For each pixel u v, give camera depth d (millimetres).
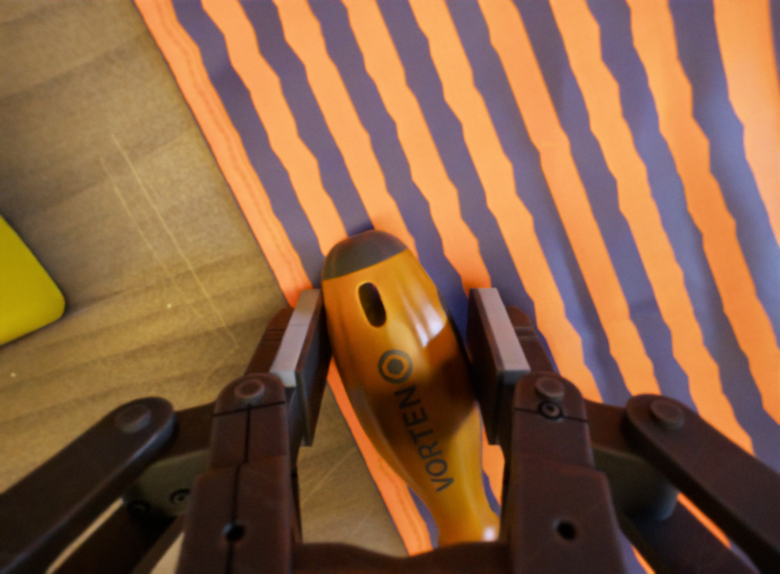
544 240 127
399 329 101
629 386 133
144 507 77
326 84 122
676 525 80
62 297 134
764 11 115
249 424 75
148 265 134
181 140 127
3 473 147
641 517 80
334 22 119
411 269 106
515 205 125
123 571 74
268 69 122
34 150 129
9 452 146
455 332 109
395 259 104
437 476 108
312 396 99
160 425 75
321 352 110
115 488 67
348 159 125
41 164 130
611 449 76
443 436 105
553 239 127
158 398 81
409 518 144
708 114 119
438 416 103
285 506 56
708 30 116
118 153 129
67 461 69
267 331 108
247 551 51
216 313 136
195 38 121
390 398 102
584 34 117
